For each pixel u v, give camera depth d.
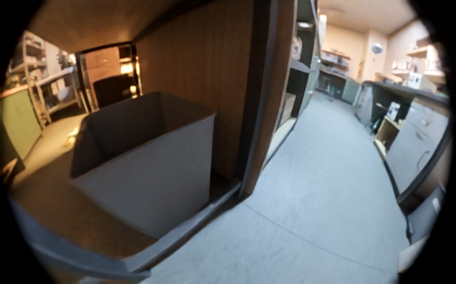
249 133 0.316
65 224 0.197
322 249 0.279
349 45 2.408
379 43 1.316
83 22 0.157
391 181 0.451
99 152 0.284
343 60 2.674
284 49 0.227
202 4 0.260
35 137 0.433
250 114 0.292
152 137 0.472
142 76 0.872
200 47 0.376
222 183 0.575
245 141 0.336
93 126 0.272
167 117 0.442
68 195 0.317
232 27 0.275
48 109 0.963
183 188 0.281
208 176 0.353
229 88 0.375
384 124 0.777
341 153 0.787
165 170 0.212
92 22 0.193
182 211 0.325
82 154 0.155
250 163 0.389
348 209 0.397
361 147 0.868
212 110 0.269
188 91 0.518
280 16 0.191
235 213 0.450
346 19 1.683
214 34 0.319
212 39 0.332
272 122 0.327
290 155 0.764
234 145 0.463
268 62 0.223
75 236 0.188
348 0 0.927
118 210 0.151
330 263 0.219
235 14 0.249
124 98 0.627
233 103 0.389
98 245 0.218
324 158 0.739
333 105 2.202
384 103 1.057
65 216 0.225
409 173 0.256
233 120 0.418
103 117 0.294
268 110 0.321
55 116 1.205
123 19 0.291
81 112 1.287
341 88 3.145
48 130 0.768
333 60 2.923
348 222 0.340
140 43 0.704
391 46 0.957
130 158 0.147
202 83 0.443
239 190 0.450
